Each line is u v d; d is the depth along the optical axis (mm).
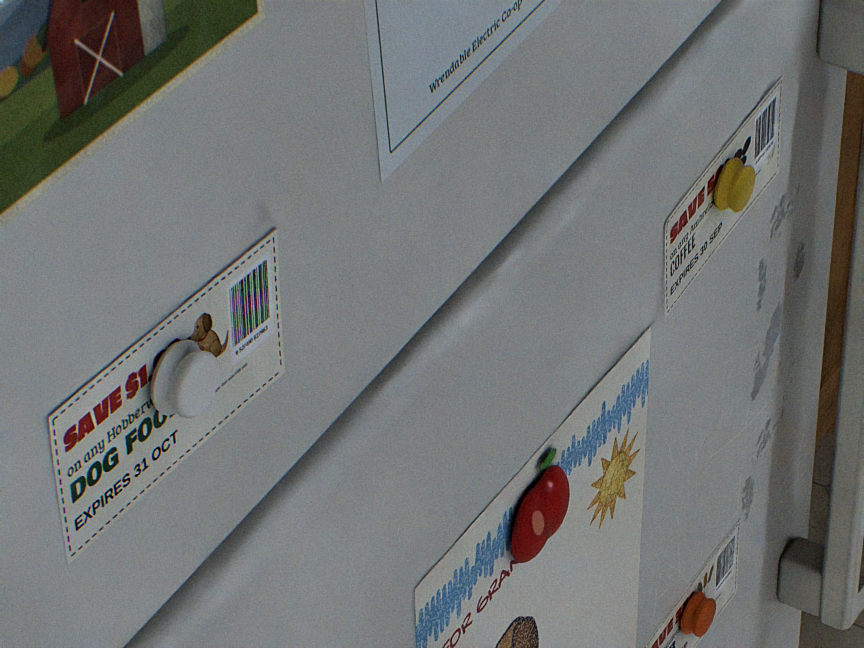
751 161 1275
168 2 776
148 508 872
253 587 961
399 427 1024
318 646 1030
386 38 902
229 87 823
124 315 816
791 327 1430
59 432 805
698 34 1185
